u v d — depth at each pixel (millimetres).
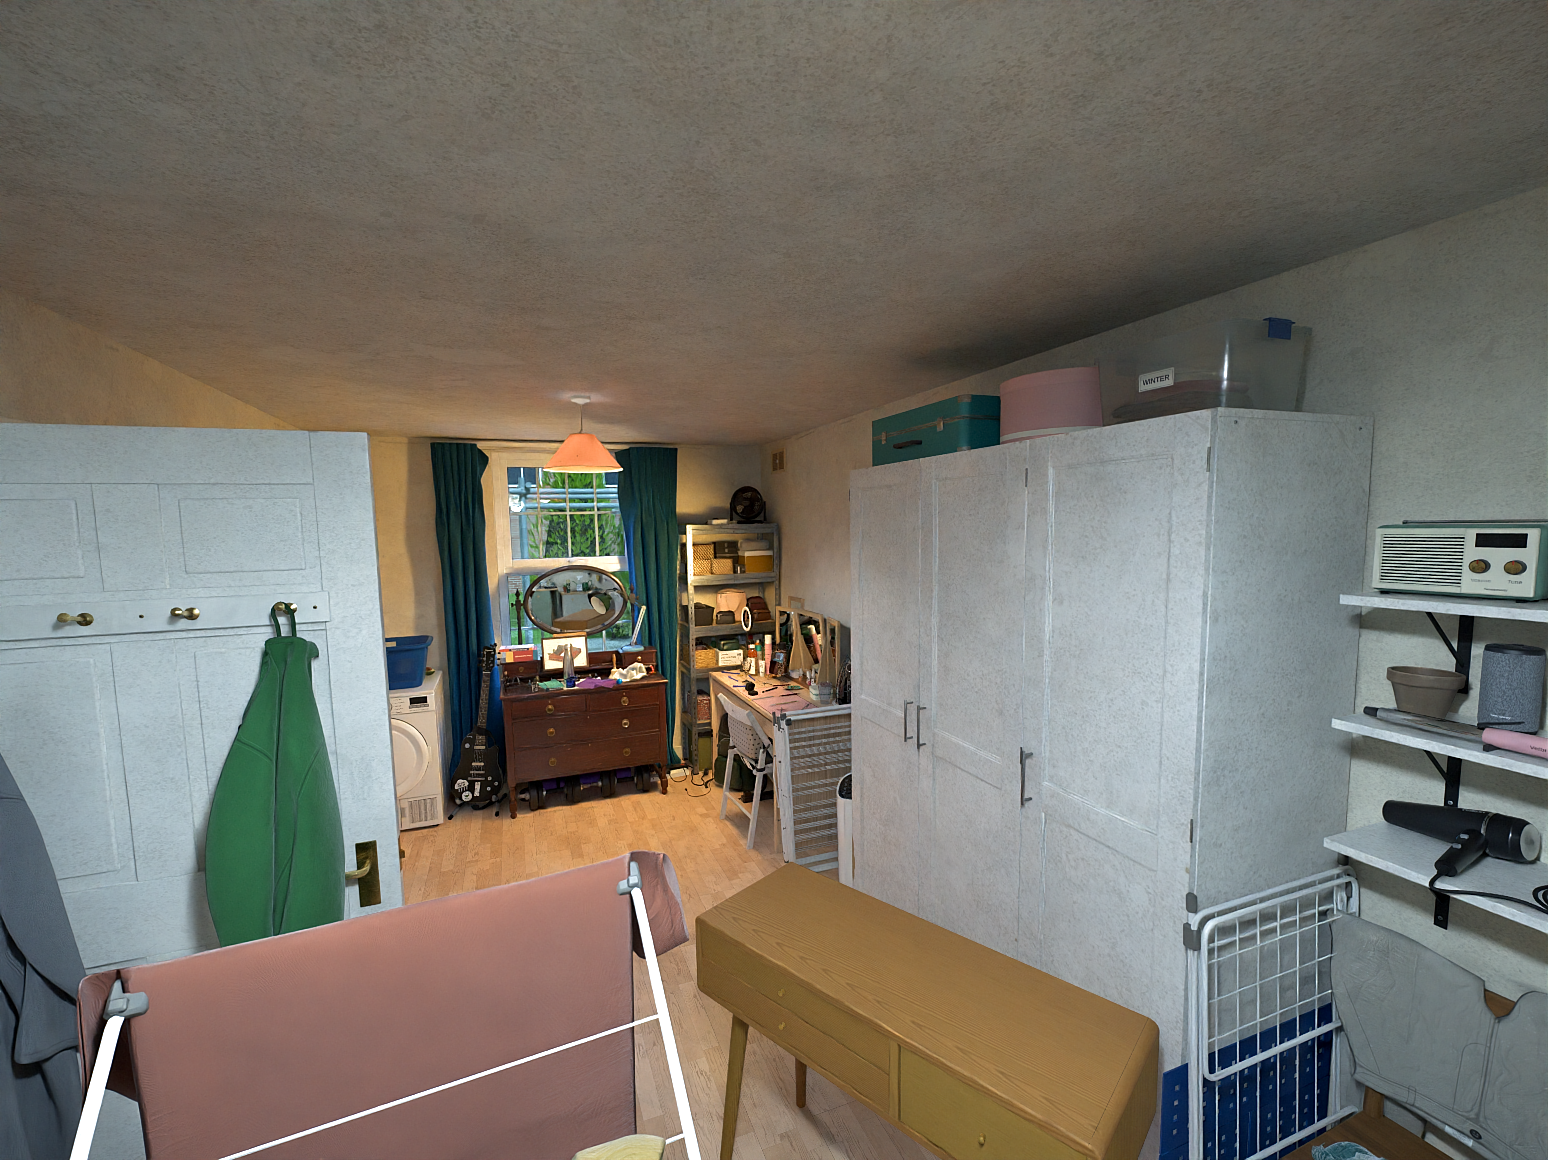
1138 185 1216
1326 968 1608
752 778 4439
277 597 1369
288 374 2534
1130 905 1559
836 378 2791
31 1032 1190
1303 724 1497
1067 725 1710
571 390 2930
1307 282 1619
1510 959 1345
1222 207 1309
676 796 4401
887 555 2485
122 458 1274
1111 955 1618
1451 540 1246
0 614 1221
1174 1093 1442
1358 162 1151
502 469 4644
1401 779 1497
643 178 1158
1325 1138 1424
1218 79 925
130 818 1326
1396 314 1462
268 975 684
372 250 1432
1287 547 1426
